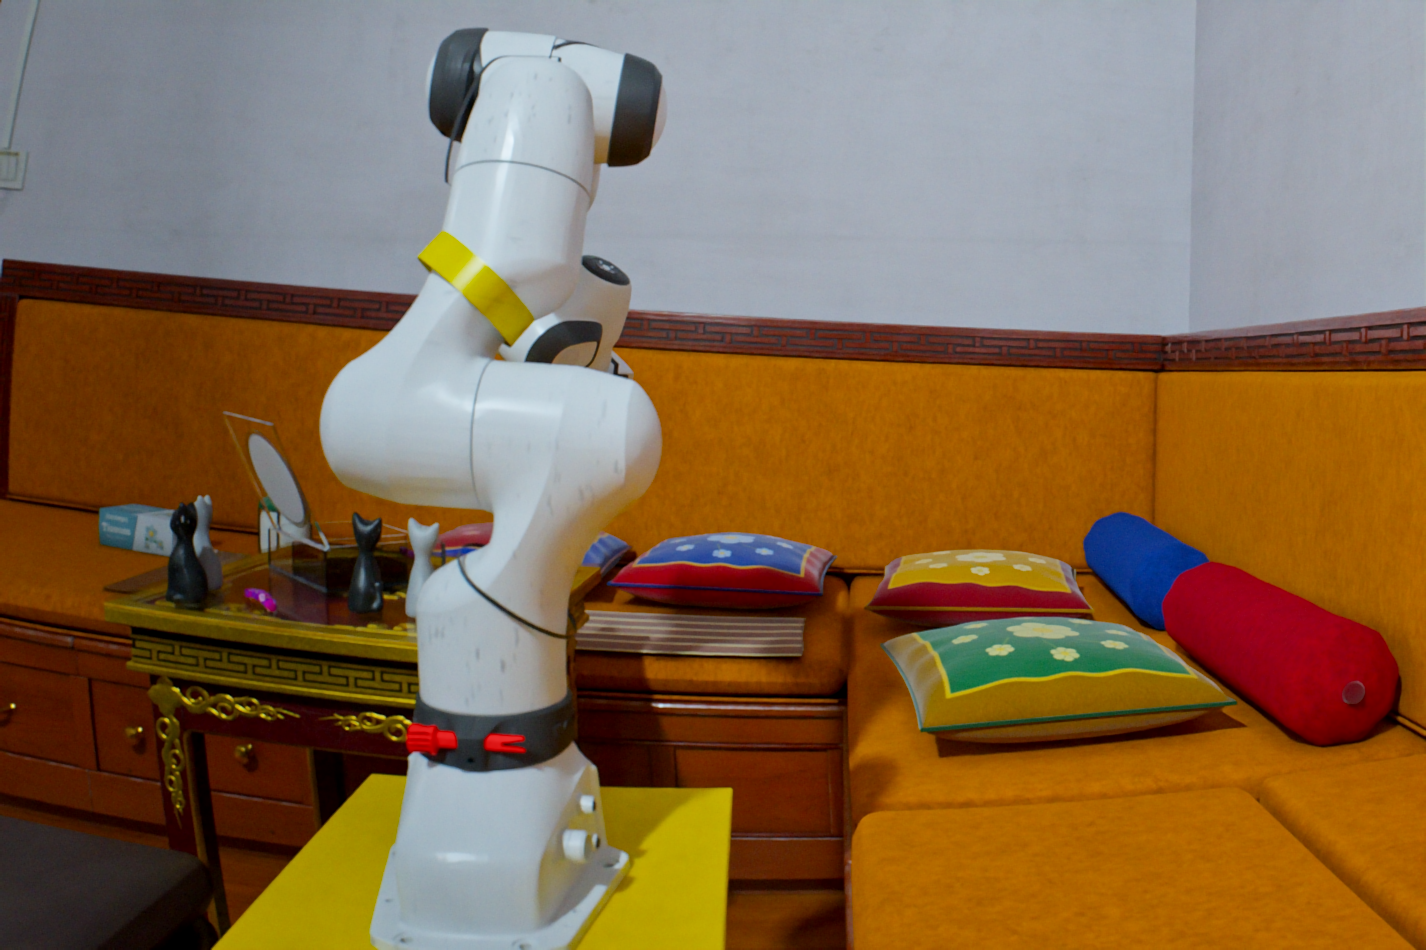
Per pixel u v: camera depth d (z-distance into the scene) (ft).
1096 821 3.299
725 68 7.745
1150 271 8.728
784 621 5.700
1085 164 8.654
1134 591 6.088
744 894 4.829
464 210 2.142
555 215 2.261
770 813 4.848
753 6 7.873
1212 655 4.841
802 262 7.784
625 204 7.360
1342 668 4.115
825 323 7.510
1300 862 3.013
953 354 7.805
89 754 3.452
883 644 4.828
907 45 8.269
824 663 5.093
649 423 2.237
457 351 2.040
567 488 2.061
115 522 4.565
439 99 2.413
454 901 1.596
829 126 7.979
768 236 7.717
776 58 7.893
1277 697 4.121
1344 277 6.070
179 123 6.067
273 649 2.718
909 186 8.141
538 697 1.996
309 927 1.471
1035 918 2.578
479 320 2.108
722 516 7.000
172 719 2.536
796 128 7.888
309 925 1.478
